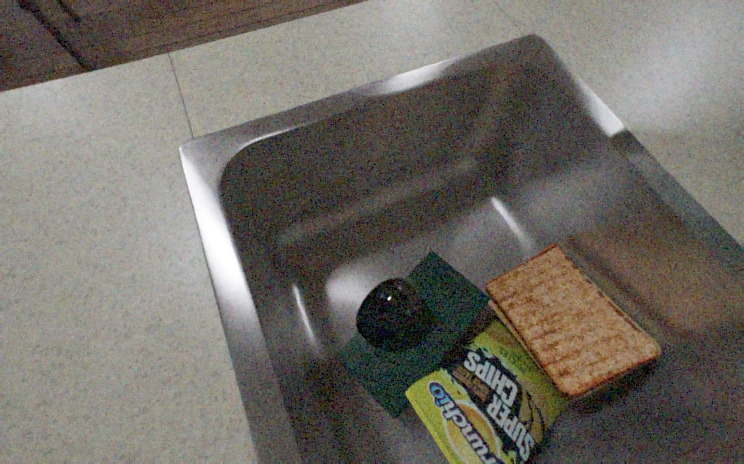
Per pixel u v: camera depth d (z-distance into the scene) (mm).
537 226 402
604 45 324
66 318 214
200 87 294
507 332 362
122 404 196
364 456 329
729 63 315
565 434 328
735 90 302
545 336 324
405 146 373
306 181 352
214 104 287
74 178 255
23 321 214
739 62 316
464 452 273
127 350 207
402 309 293
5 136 269
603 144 284
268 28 326
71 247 233
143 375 202
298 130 282
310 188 367
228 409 195
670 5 347
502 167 424
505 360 327
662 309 290
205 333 212
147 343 209
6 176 255
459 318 334
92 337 210
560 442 322
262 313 235
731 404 251
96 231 238
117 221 242
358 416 344
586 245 341
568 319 324
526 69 317
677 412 284
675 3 349
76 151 265
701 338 270
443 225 432
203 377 202
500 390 305
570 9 344
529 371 330
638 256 292
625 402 336
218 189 253
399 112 316
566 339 317
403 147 373
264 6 1708
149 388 199
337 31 326
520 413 299
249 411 194
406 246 419
